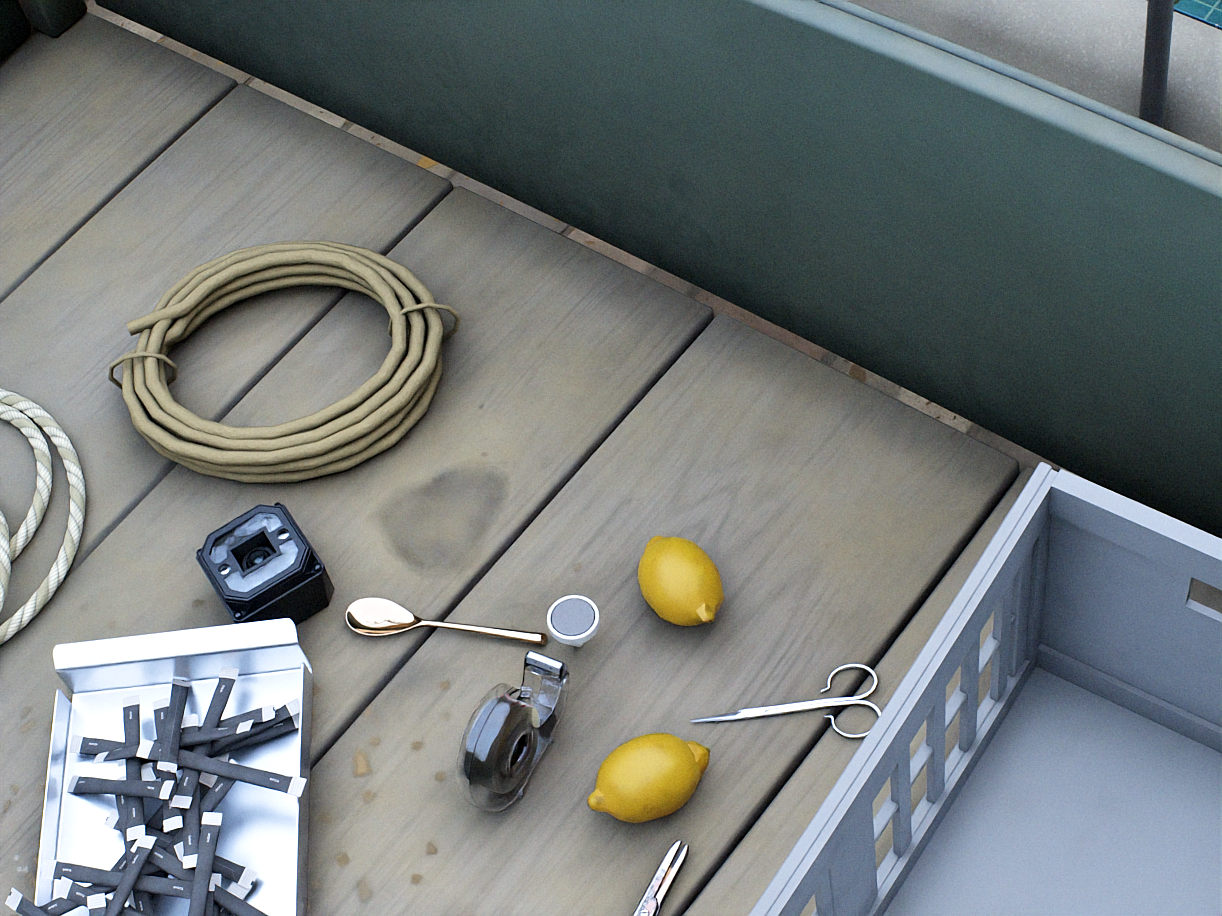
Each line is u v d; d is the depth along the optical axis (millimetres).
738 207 1221
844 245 1175
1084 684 1102
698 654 1169
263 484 1295
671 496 1240
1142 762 1073
